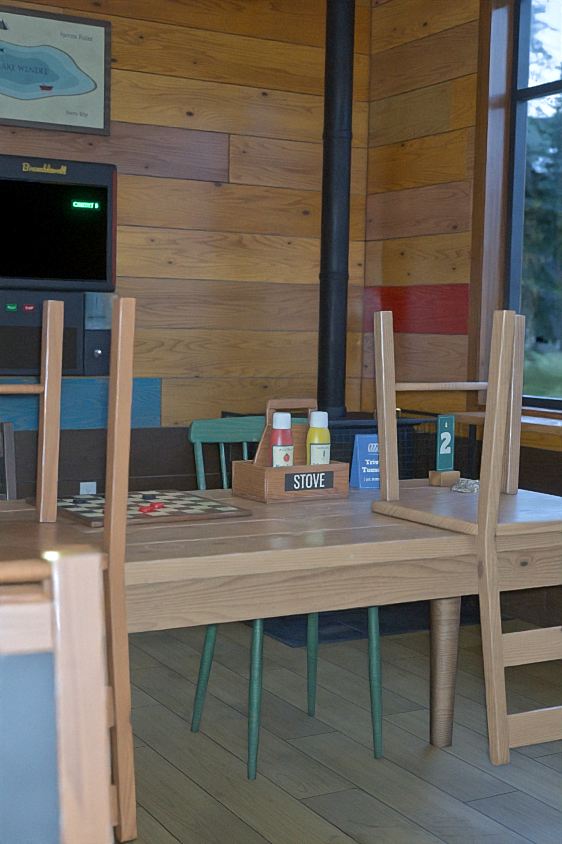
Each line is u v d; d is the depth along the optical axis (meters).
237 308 5.505
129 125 5.182
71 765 1.201
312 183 5.647
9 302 4.682
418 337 5.452
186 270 5.366
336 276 5.154
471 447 5.057
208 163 5.378
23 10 4.893
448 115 5.228
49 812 1.194
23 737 1.195
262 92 5.482
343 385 5.222
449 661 3.348
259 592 2.290
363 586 2.406
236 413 5.003
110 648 2.014
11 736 1.191
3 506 2.695
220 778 3.103
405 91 5.503
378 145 5.704
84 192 4.793
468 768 3.213
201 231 5.387
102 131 5.097
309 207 5.650
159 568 2.119
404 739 3.430
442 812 2.915
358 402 5.869
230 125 5.417
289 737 3.426
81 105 5.050
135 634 4.530
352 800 2.977
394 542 2.363
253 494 2.872
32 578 1.221
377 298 5.734
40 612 1.212
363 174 5.780
